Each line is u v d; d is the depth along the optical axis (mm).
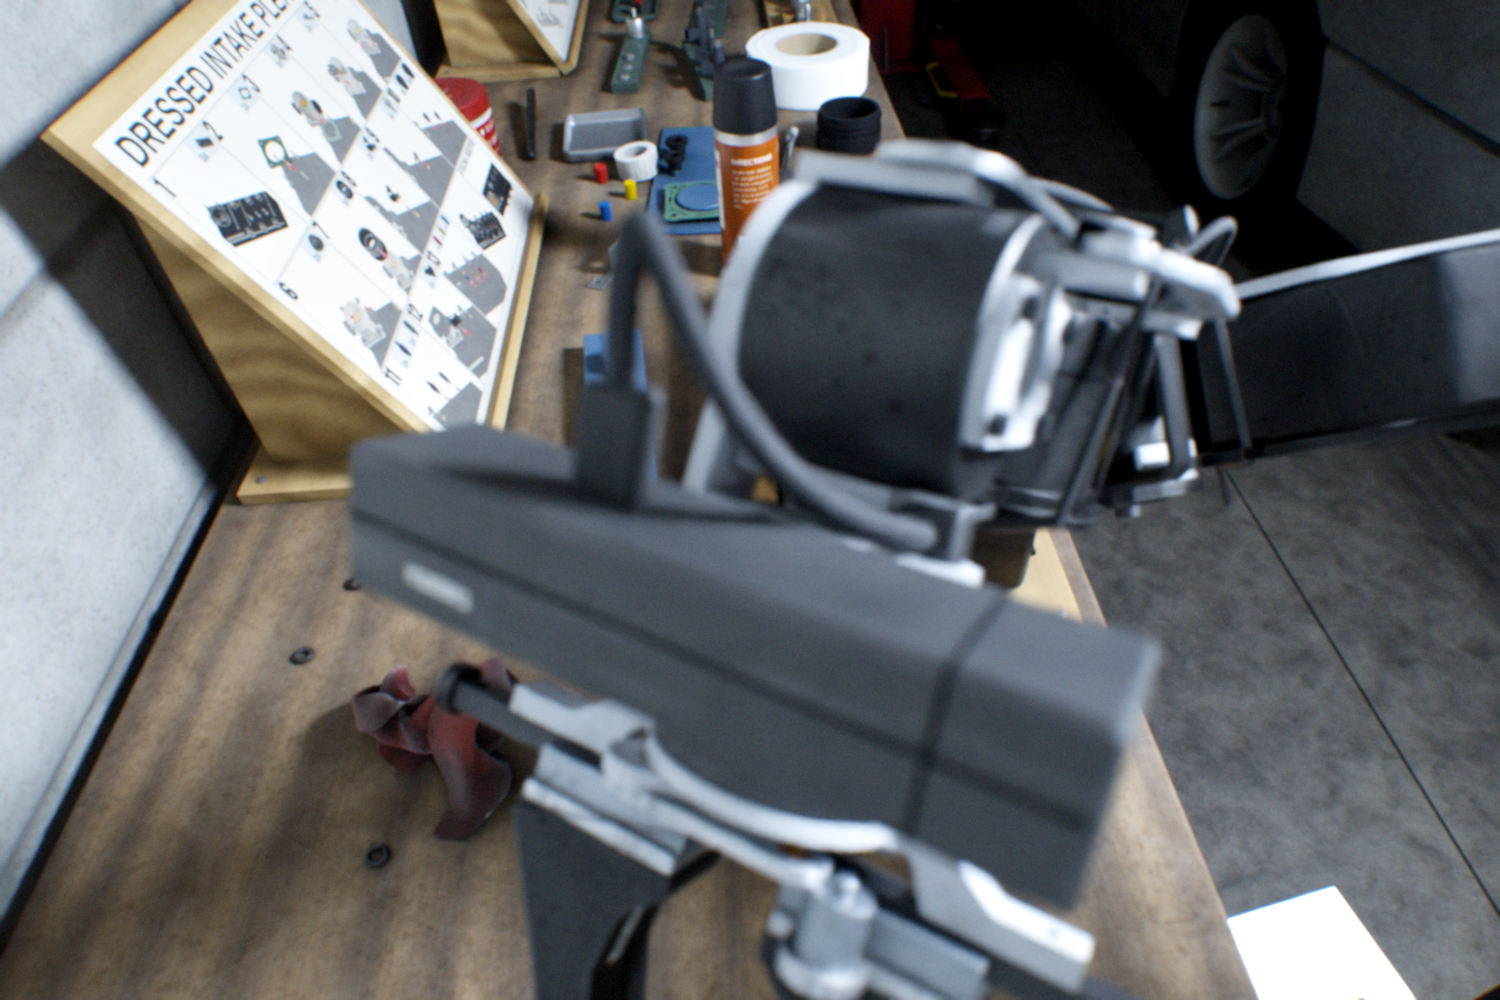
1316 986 798
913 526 162
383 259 713
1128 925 456
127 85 562
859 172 180
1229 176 2473
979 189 175
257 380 666
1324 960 812
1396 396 320
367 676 589
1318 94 2031
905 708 110
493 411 738
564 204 1023
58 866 511
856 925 164
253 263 589
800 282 167
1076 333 193
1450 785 1403
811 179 185
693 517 140
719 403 131
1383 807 1385
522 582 137
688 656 124
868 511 149
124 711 581
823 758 117
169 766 551
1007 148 2984
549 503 137
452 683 228
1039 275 167
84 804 537
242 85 656
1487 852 1330
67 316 591
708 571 122
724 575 121
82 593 586
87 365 606
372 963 465
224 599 642
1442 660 1557
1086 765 100
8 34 559
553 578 134
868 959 173
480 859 499
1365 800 1395
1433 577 1680
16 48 564
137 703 584
